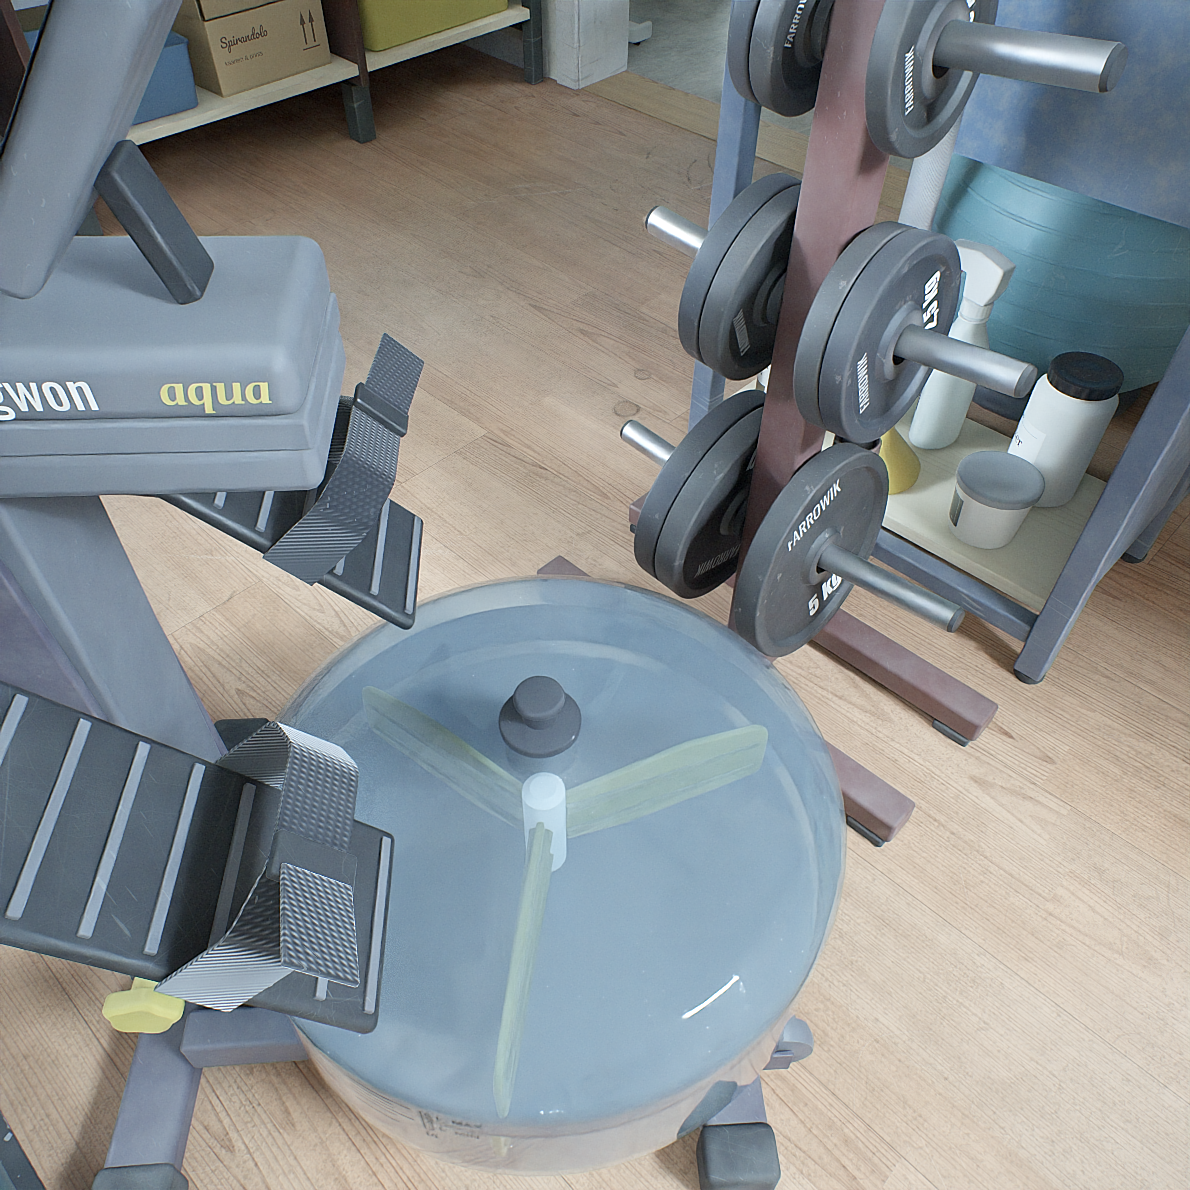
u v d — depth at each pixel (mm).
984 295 1082
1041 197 1164
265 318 408
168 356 393
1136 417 1425
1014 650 1126
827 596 1006
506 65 2332
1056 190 1154
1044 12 752
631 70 2320
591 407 1433
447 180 1925
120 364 392
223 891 495
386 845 584
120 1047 826
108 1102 798
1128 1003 858
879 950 886
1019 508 1048
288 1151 774
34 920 429
